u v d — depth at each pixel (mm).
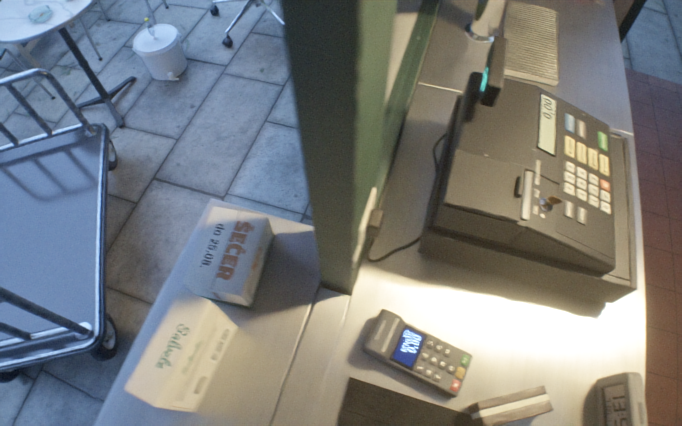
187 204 1918
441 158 815
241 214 746
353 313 733
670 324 1547
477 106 735
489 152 682
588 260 630
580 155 705
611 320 707
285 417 648
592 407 634
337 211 487
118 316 1649
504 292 743
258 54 2448
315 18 262
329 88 314
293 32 278
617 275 648
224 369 689
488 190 631
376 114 435
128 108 2257
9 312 1363
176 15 2699
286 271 777
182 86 2329
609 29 1136
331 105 330
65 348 1298
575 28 1135
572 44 1097
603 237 643
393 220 827
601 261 624
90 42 2386
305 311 737
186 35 2576
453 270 768
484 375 671
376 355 661
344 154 382
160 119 2203
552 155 689
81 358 1561
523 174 645
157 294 1695
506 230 634
